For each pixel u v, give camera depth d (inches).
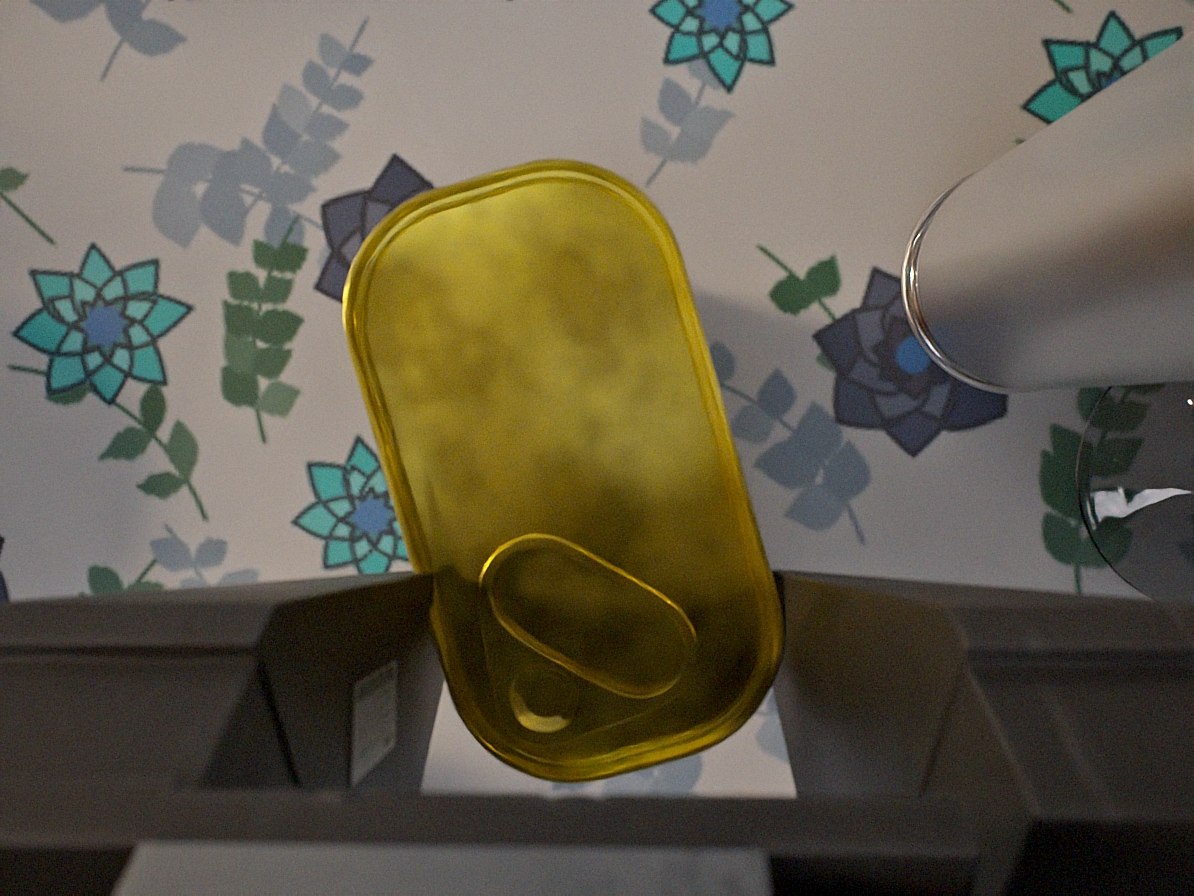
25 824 2.19
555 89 8.66
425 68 8.69
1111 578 8.70
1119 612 2.86
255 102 8.74
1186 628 2.79
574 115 8.67
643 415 5.60
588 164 5.43
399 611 4.74
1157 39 8.49
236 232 8.80
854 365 8.69
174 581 8.94
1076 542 8.69
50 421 8.92
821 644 4.59
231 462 8.88
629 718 5.61
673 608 5.58
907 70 8.57
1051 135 6.20
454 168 8.72
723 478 5.61
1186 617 2.83
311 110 8.73
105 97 8.78
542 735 5.63
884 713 3.55
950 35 8.54
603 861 2.08
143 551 8.94
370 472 8.85
